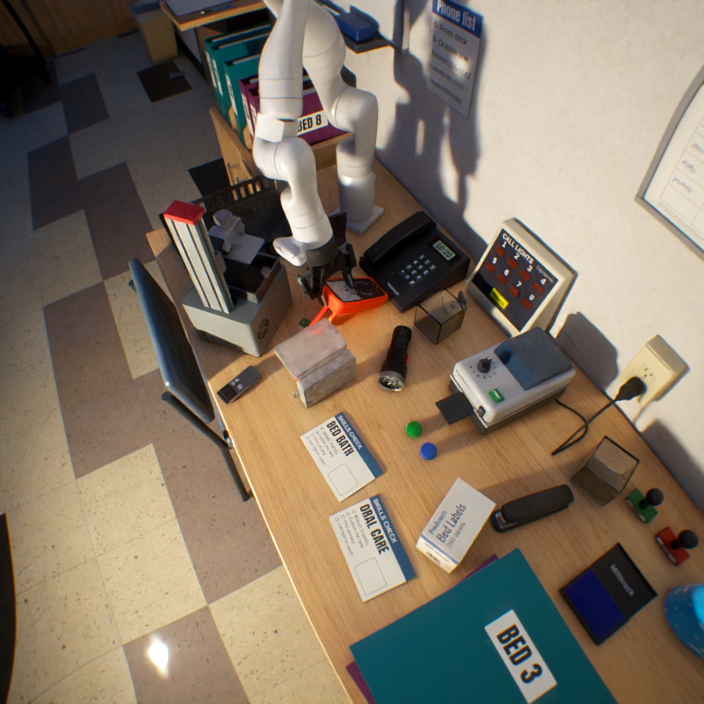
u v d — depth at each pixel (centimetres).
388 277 112.8
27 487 163.0
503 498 85.0
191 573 146.6
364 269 116.5
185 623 137.9
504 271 100.9
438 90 104.3
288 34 67.9
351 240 124.2
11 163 284.6
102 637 134.7
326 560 80.2
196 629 136.9
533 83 79.6
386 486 87.0
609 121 69.1
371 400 97.1
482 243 114.4
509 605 66.3
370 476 87.9
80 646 133.2
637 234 73.9
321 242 88.5
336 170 141.3
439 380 99.2
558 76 73.9
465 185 110.9
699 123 56.1
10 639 135.3
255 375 99.9
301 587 77.9
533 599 66.5
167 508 158.7
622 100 65.1
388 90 123.4
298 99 73.5
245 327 94.5
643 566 76.4
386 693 60.4
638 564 76.7
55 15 357.4
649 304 77.3
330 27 79.9
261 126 75.4
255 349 101.0
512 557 70.2
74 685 128.0
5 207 257.7
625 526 80.7
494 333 105.6
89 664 130.5
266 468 89.7
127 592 143.0
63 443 173.1
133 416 178.9
